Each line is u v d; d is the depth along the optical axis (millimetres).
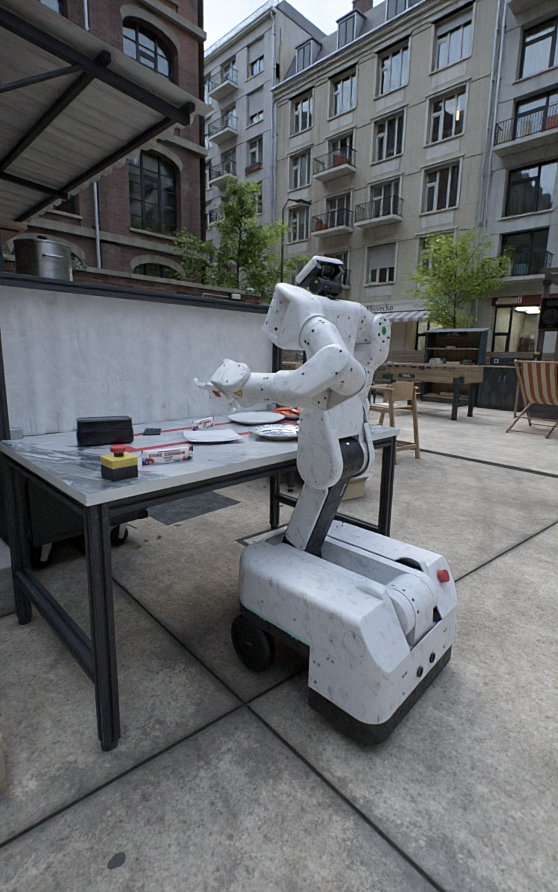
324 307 1246
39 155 2717
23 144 2510
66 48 1692
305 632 1199
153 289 7296
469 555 2275
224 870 870
